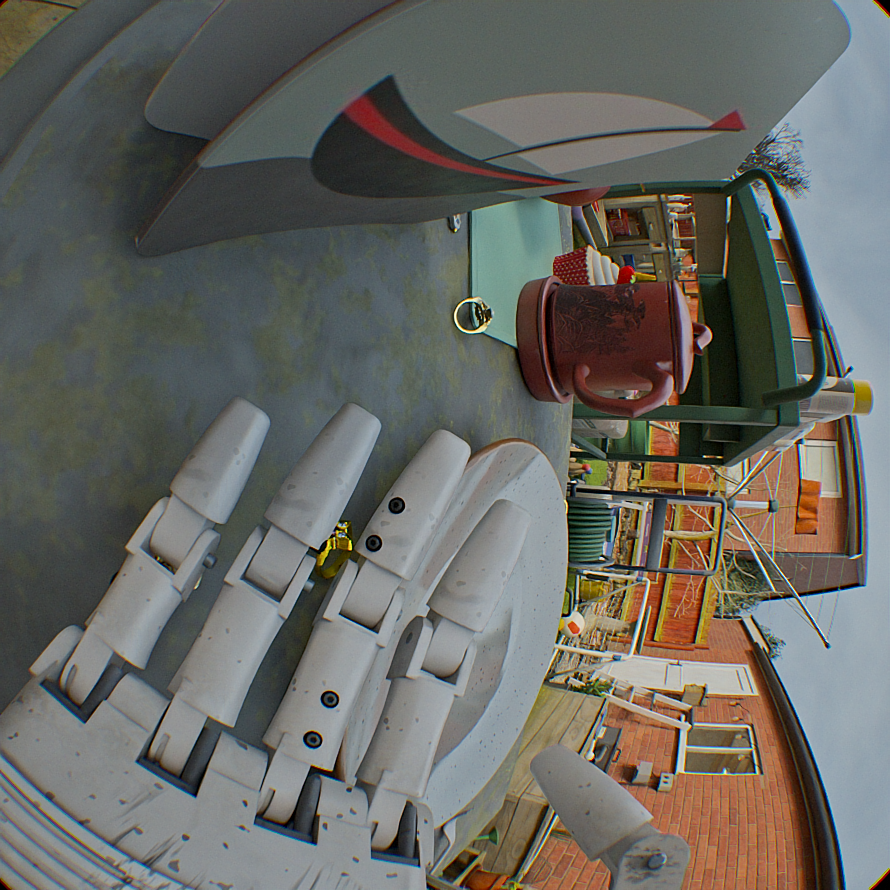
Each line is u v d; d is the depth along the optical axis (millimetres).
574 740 1521
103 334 73
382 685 153
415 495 83
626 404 228
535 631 310
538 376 284
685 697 2769
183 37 57
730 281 807
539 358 274
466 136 68
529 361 280
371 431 81
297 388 132
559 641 2705
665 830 1172
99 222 64
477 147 77
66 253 58
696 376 1248
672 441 5673
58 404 64
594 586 3031
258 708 113
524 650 301
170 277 88
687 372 238
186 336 95
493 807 345
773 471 5479
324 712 59
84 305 66
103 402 75
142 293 81
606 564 1190
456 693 73
